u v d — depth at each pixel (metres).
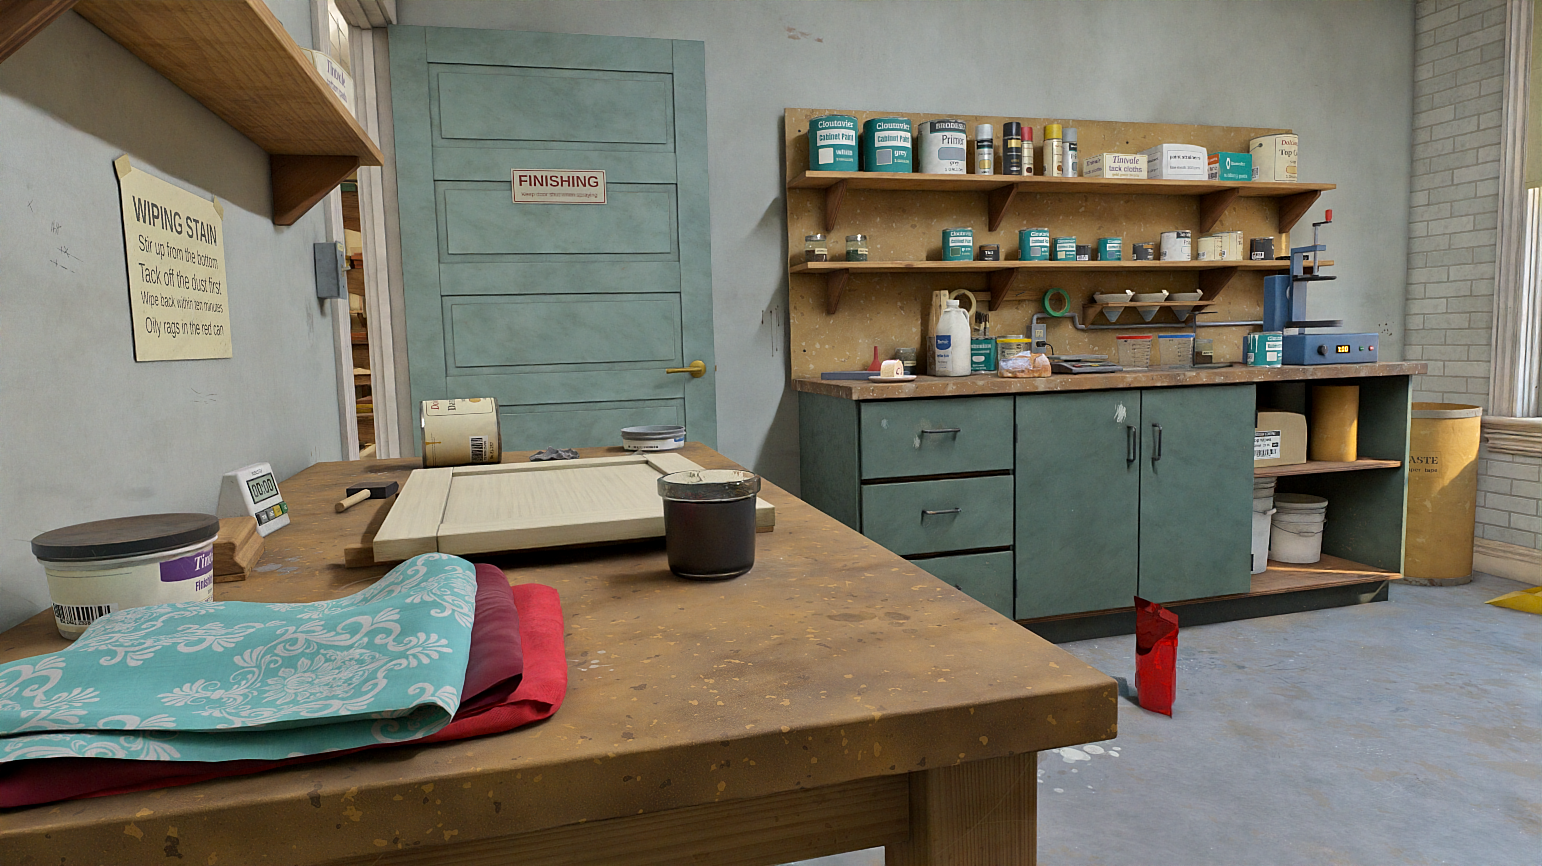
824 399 2.956
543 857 0.471
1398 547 3.284
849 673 0.516
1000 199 3.285
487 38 2.808
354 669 0.453
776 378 3.276
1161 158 3.346
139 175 0.926
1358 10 3.779
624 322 2.997
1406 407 3.226
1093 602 2.934
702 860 0.494
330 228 1.792
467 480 1.093
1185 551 3.008
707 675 0.519
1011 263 3.176
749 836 0.500
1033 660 0.528
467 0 2.899
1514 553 3.562
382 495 1.166
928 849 0.503
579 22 2.992
